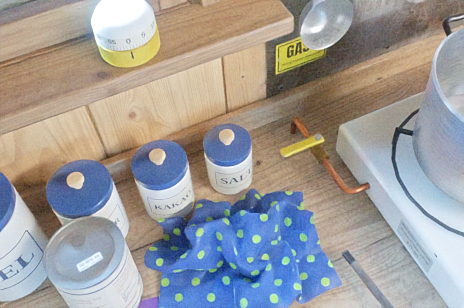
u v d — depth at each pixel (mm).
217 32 641
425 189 722
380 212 773
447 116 600
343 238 771
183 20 658
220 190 822
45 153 762
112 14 575
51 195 702
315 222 789
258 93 865
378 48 904
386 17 853
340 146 820
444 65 700
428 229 686
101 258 642
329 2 725
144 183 724
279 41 790
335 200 810
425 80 949
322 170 845
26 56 634
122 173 841
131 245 783
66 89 597
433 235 680
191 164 866
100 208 698
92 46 639
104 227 672
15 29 604
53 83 604
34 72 617
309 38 739
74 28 635
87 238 663
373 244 763
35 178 791
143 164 743
